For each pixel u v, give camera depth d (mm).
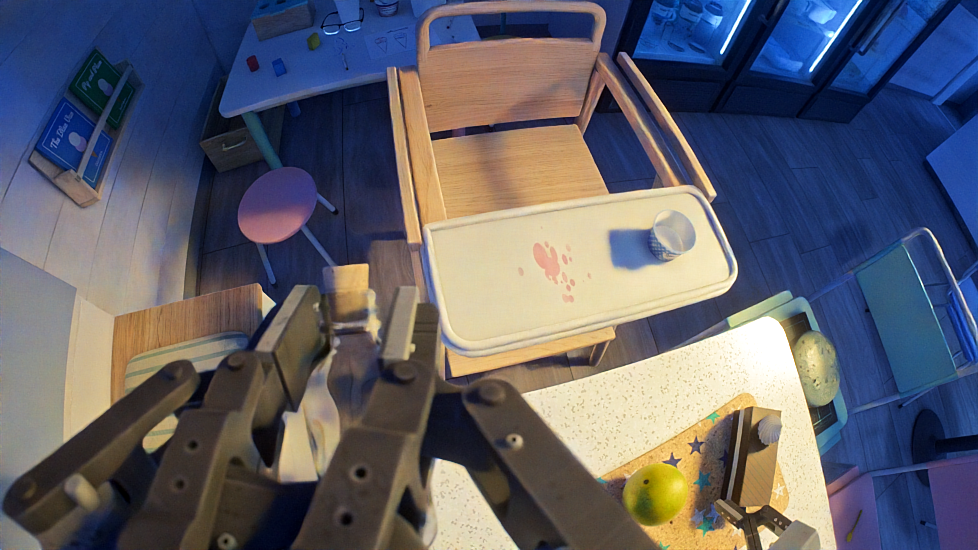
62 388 444
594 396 430
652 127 588
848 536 565
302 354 108
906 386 558
